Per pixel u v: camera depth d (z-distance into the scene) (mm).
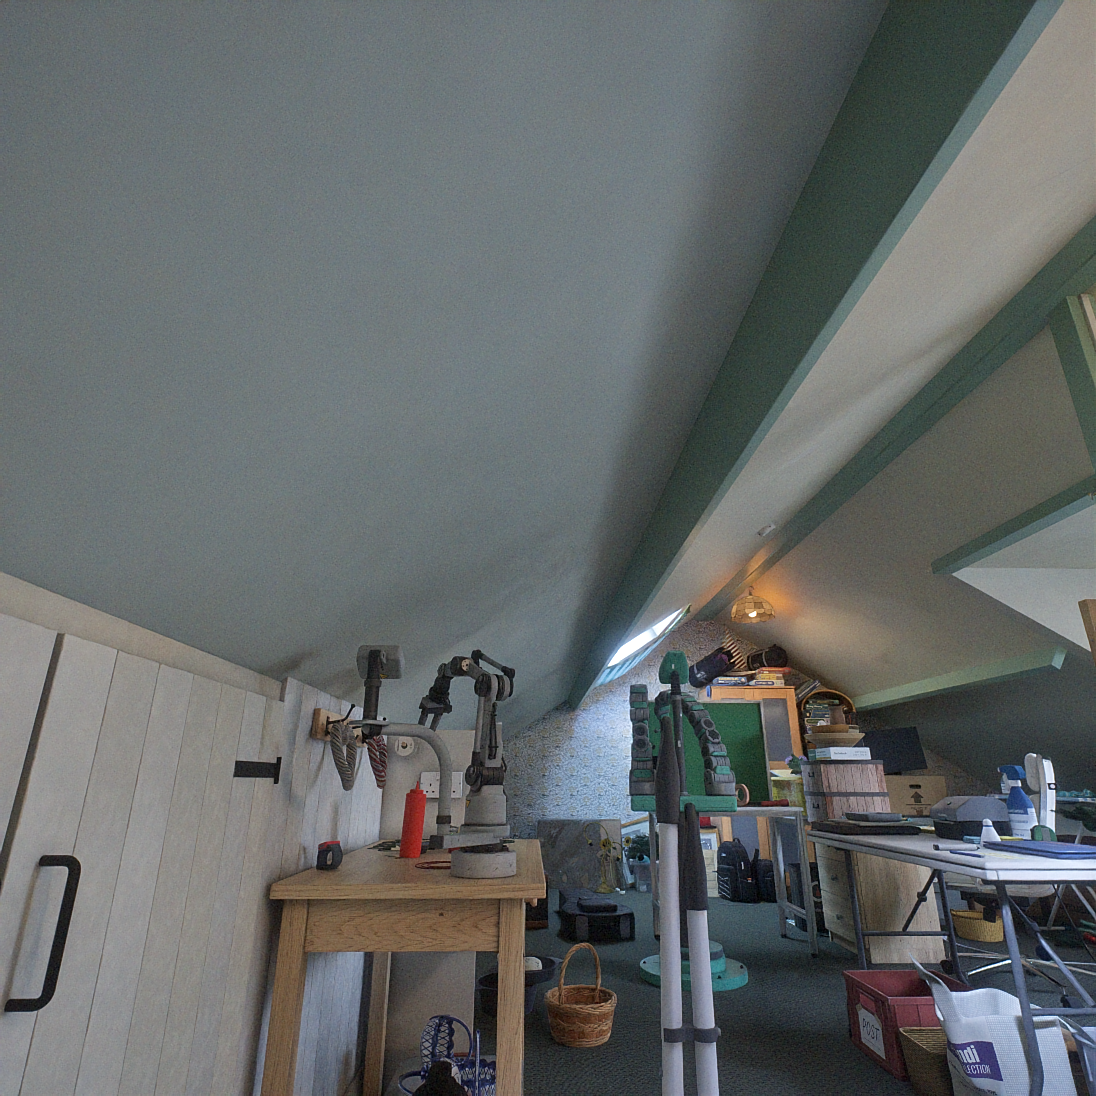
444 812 1354
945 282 1717
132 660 850
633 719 3718
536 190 645
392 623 1521
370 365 725
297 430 748
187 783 990
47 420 554
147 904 889
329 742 1724
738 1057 2386
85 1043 768
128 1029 850
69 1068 741
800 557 4968
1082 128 1337
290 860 1451
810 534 4628
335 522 975
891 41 720
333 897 1310
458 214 616
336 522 976
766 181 857
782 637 6426
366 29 439
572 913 4178
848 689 6574
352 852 1886
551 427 1117
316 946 1317
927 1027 2229
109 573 775
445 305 711
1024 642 4262
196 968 1023
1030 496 3237
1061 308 2345
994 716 5322
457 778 2345
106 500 671
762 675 6417
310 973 1593
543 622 2544
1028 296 2342
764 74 688
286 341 628
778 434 2104
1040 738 5194
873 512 4029
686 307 1026
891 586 4596
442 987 2161
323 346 661
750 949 3909
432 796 2322
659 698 4292
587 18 522
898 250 1333
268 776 1292
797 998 3033
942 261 1554
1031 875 1763
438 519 1174
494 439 1037
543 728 6665
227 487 763
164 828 929
